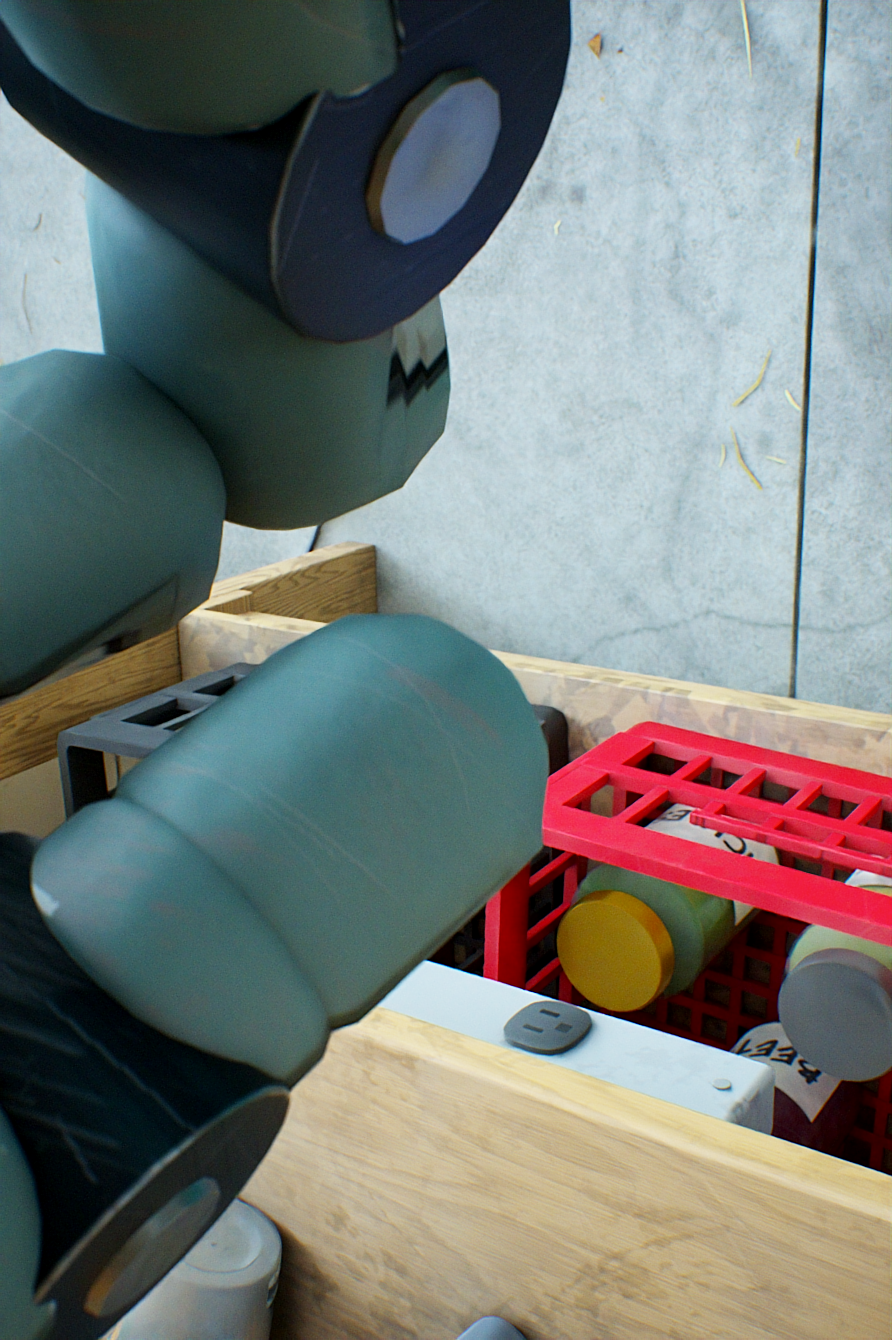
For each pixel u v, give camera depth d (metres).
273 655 0.060
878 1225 0.406
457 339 1.415
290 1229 0.547
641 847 0.858
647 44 1.237
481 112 0.055
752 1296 0.436
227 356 0.061
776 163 1.202
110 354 0.067
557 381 1.366
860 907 0.793
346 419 0.065
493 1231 0.489
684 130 1.238
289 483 0.067
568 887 1.011
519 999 0.586
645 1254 0.455
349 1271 0.535
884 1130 1.027
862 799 0.947
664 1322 0.458
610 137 1.276
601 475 1.365
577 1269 0.472
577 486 1.382
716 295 1.259
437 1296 0.512
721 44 1.203
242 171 0.051
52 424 0.061
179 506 0.063
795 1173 0.421
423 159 0.054
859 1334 0.418
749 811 0.918
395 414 0.068
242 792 0.052
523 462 1.408
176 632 1.303
